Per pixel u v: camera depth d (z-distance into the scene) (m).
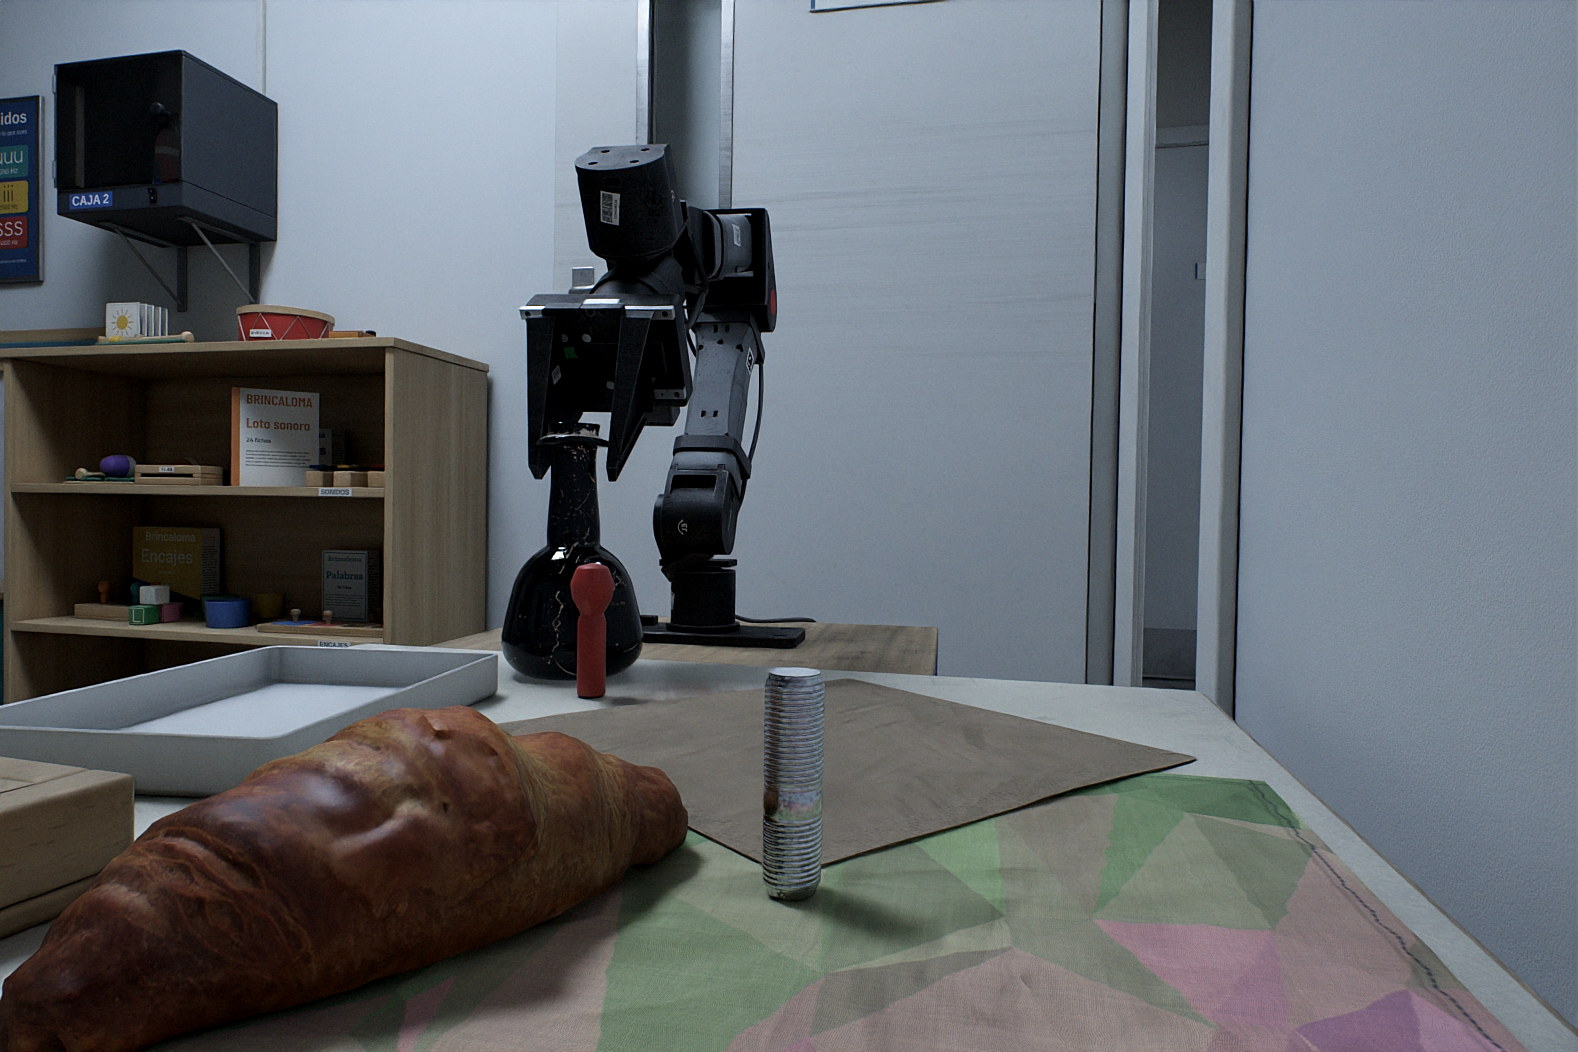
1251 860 0.270
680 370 0.604
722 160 1.721
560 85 1.785
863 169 1.672
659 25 1.879
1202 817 0.308
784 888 0.235
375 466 1.743
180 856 0.177
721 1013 0.183
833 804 0.311
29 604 1.914
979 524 1.642
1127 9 1.621
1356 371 0.405
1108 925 0.225
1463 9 0.315
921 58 1.649
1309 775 0.455
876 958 0.207
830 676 0.565
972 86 1.632
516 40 1.953
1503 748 0.280
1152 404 3.586
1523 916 0.268
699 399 0.900
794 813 0.234
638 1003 0.187
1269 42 0.555
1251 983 0.199
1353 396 0.408
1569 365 0.251
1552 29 0.263
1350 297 0.414
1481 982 0.203
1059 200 1.606
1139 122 1.608
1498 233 0.289
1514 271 0.280
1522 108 0.277
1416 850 0.337
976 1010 0.186
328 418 2.047
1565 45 0.256
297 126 2.081
